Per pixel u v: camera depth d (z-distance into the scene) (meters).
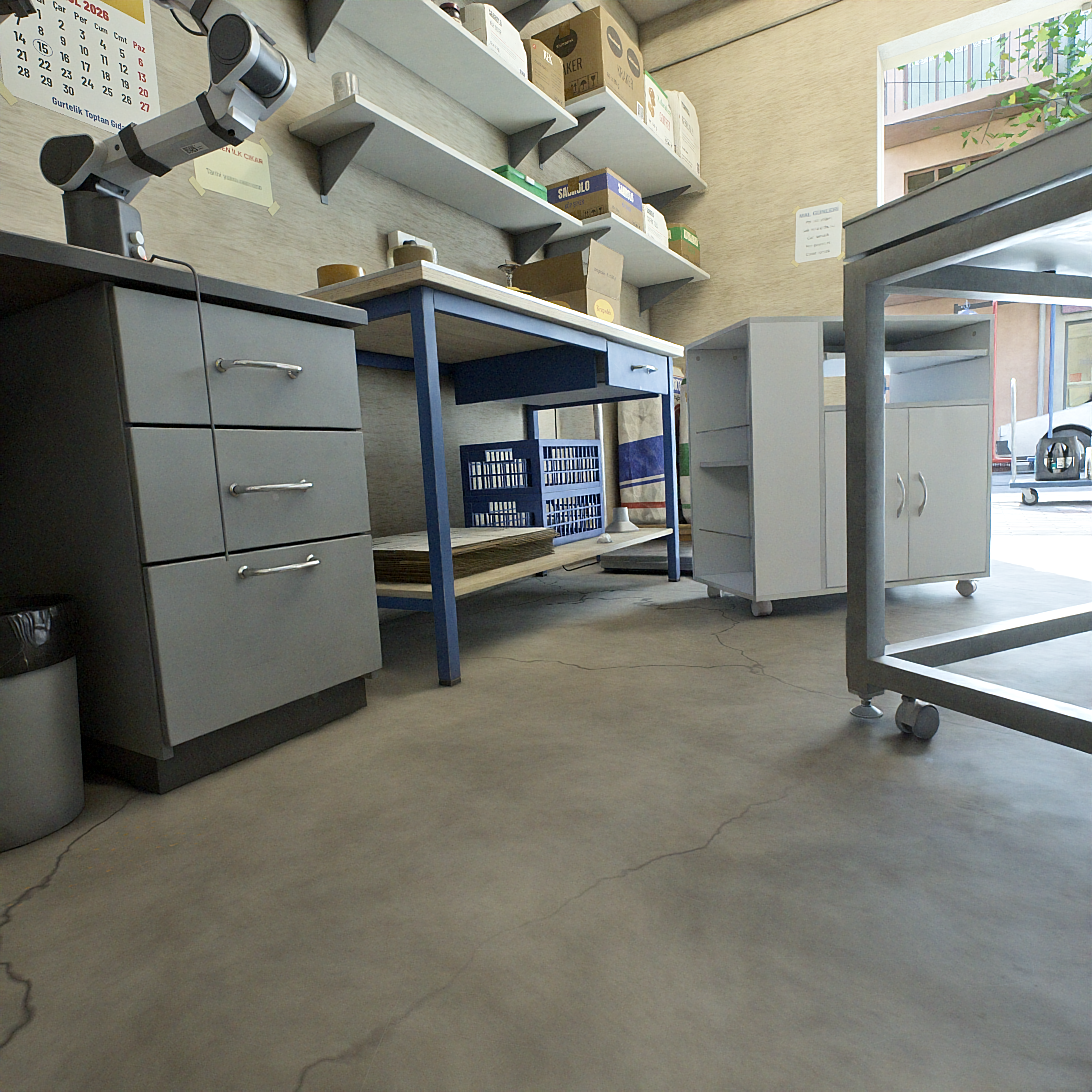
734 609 2.028
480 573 1.668
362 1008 0.580
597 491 2.356
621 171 3.288
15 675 0.861
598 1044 0.531
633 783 0.961
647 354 2.290
